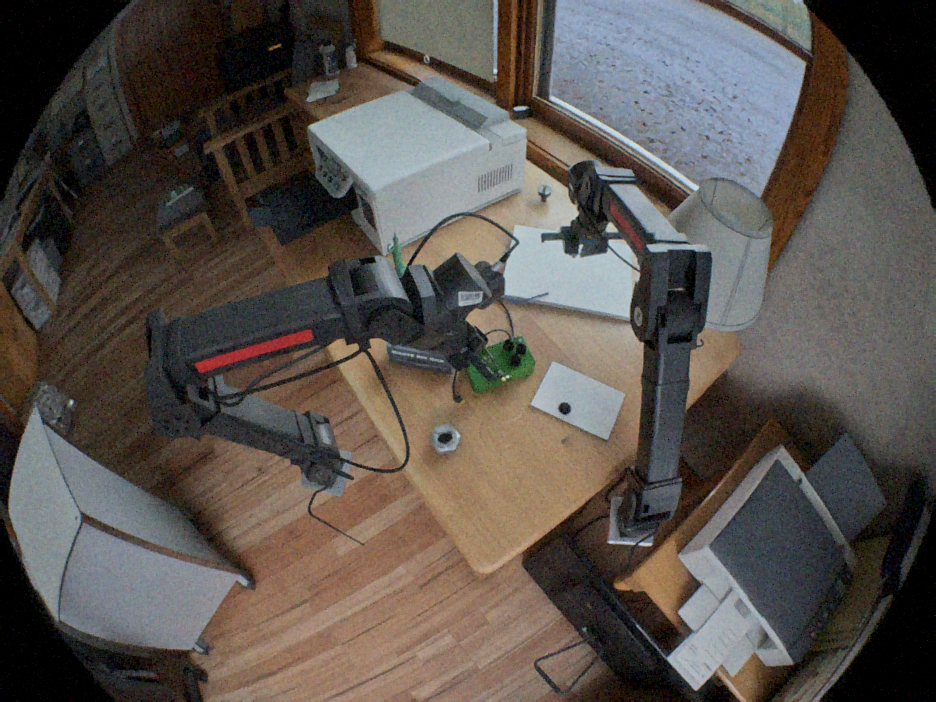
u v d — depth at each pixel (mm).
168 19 2167
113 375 1706
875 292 511
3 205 1117
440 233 1025
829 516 619
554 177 1187
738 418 1051
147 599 779
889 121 237
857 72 240
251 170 1910
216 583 1083
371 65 1669
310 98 1452
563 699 1058
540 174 1147
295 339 403
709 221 562
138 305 1935
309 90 1513
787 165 566
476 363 565
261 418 507
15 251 1302
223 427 459
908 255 383
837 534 599
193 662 1057
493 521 689
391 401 468
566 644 1166
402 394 811
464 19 1156
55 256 2103
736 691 544
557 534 1365
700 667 572
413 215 944
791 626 495
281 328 382
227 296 1923
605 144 1126
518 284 921
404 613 1236
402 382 824
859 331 586
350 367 842
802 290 694
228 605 1210
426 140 908
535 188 1113
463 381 823
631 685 1027
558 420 778
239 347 374
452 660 1151
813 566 551
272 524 1382
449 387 817
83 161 2666
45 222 1938
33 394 1373
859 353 604
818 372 736
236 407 471
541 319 891
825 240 584
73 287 2086
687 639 612
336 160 905
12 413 1374
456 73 1477
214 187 2439
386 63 1598
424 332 472
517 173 1039
